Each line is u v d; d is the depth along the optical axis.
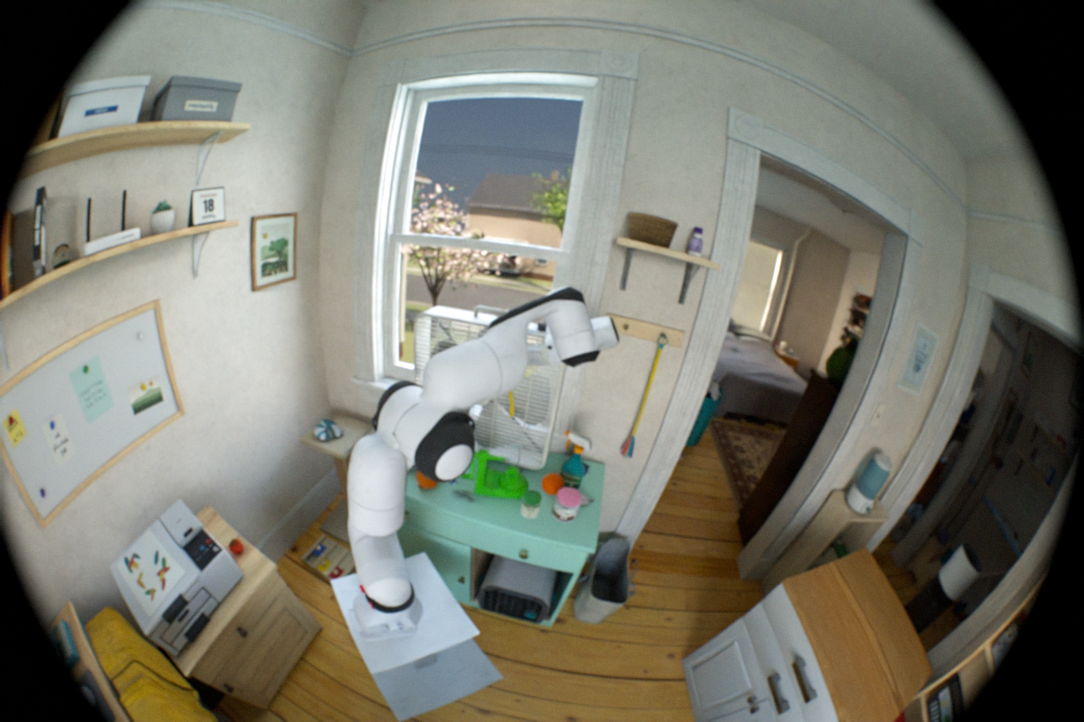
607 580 1.529
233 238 0.796
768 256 4.299
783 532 1.291
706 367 1.100
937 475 1.328
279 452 1.270
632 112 0.826
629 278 1.065
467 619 0.773
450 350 0.555
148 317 0.516
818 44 0.421
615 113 0.829
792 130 0.679
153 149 0.310
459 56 0.812
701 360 1.092
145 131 0.208
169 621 0.279
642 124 0.838
